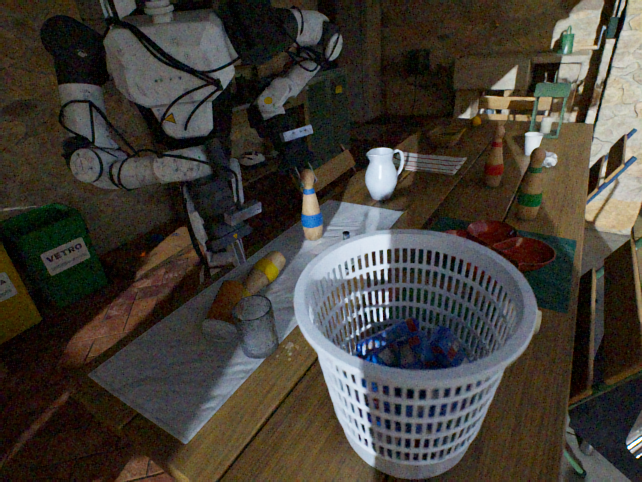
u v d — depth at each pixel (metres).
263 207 3.291
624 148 1.425
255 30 0.869
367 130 5.255
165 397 0.695
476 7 4.815
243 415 0.649
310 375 0.712
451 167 1.597
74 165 0.855
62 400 1.647
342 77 4.100
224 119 0.969
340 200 1.413
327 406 0.651
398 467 0.519
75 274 2.251
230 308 0.792
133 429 0.643
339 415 0.557
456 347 0.529
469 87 4.813
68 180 2.454
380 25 5.542
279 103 1.077
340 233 1.186
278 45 0.891
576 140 1.793
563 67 4.243
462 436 0.478
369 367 0.381
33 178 2.285
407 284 0.640
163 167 0.807
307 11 1.004
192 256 2.656
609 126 2.201
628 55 2.016
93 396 0.712
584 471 1.203
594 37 4.331
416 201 1.348
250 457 0.584
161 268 2.545
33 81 2.185
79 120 0.857
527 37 4.667
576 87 4.591
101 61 0.868
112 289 2.375
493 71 4.586
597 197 2.402
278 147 1.109
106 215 2.713
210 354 0.781
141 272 2.432
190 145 1.007
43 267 2.098
